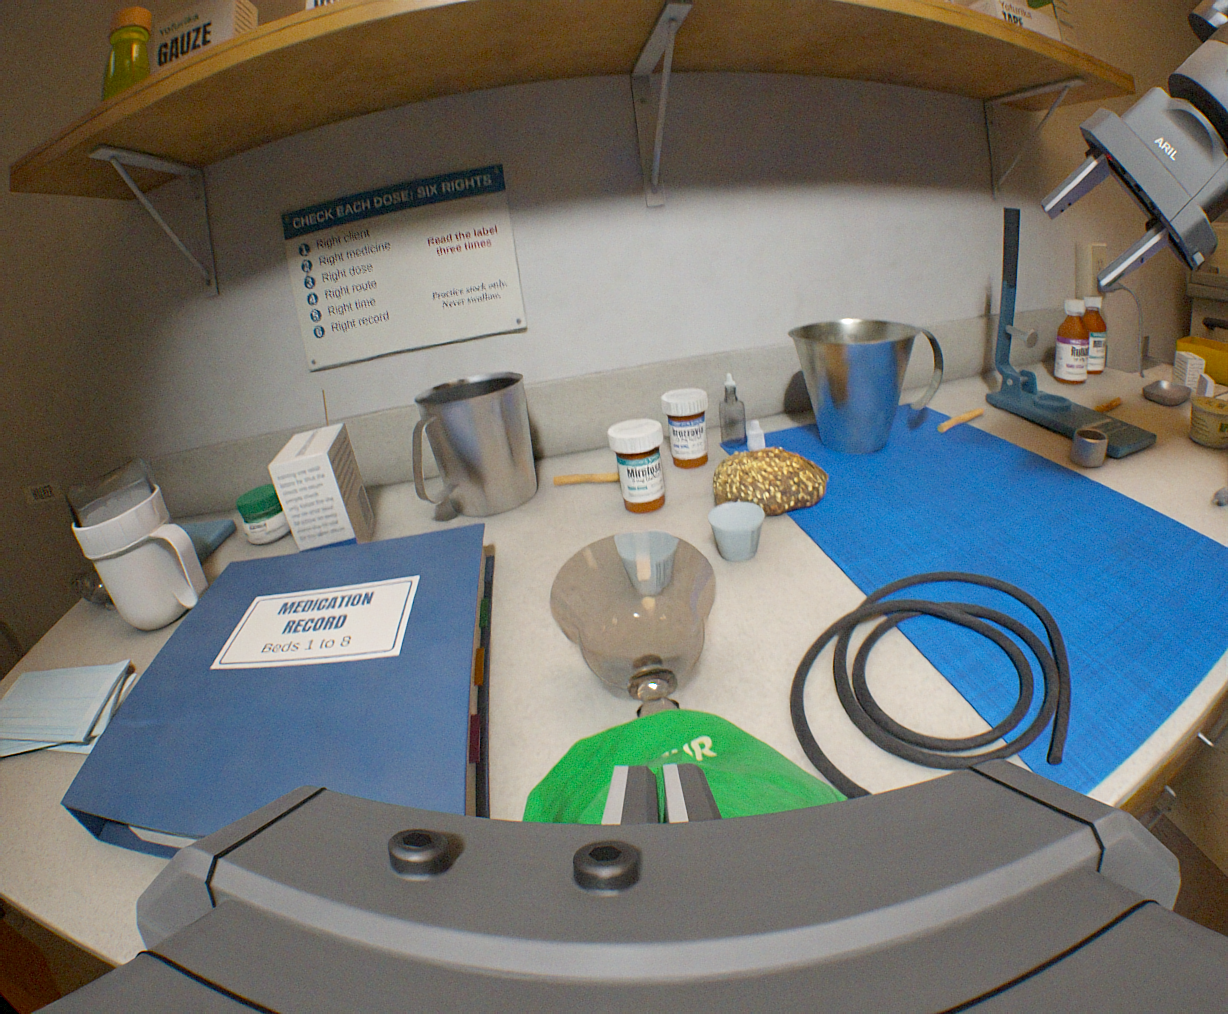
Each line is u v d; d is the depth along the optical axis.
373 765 0.185
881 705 0.233
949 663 0.247
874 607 0.291
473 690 0.267
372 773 0.181
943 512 0.403
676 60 0.529
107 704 0.208
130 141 0.307
